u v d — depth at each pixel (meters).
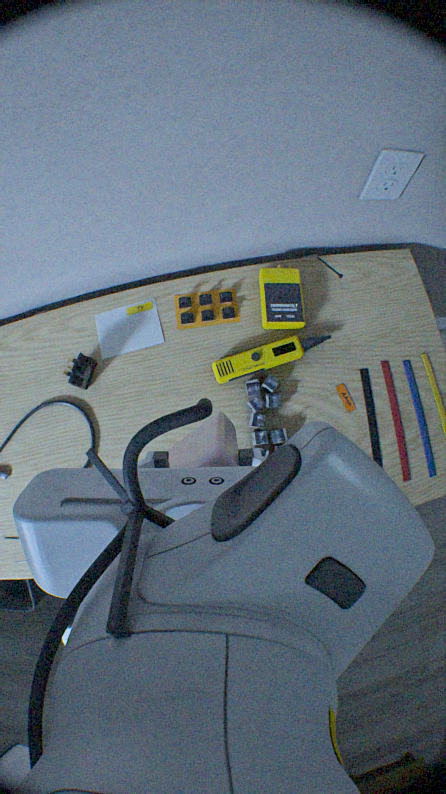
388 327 0.593
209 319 0.601
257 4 0.166
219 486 0.201
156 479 0.210
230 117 0.307
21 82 0.202
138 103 0.268
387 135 0.337
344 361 0.589
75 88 0.230
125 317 0.610
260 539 0.089
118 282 0.627
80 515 0.157
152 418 0.588
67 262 0.523
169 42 0.202
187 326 0.604
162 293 0.615
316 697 0.071
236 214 0.494
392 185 0.435
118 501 0.191
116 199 0.410
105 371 0.601
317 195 0.466
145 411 0.590
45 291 0.589
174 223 0.490
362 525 0.094
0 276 0.501
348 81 0.256
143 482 0.207
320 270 0.611
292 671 0.074
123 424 0.589
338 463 0.092
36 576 0.170
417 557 0.100
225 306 0.606
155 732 0.055
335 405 0.580
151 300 0.613
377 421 0.574
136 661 0.072
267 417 0.582
